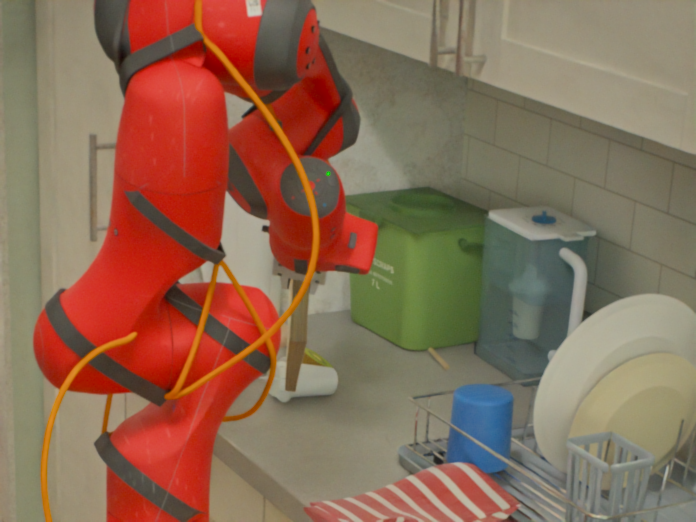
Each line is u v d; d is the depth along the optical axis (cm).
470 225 271.9
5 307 312.5
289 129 207.3
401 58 284.2
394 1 248.0
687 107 195.2
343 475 231.6
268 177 204.4
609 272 265.5
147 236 171.5
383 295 279.9
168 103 164.6
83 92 281.7
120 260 174.1
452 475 221.8
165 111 164.8
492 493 217.8
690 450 221.8
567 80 213.9
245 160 206.5
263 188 205.9
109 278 175.3
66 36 284.7
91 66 276.9
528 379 240.5
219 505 256.2
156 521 186.5
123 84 169.8
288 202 202.3
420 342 277.4
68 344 176.2
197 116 165.6
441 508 217.5
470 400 223.4
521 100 278.9
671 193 249.9
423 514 216.2
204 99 165.6
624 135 257.3
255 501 244.8
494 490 218.3
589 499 203.2
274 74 169.1
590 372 215.7
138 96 165.7
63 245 301.0
